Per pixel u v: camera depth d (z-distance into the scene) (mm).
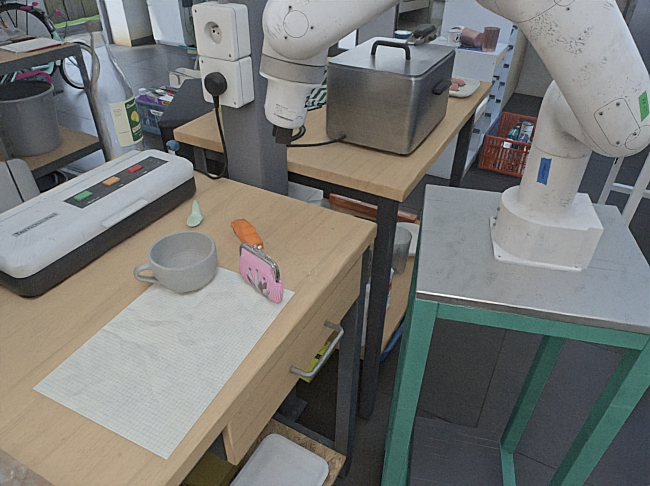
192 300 705
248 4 803
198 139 1204
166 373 595
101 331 652
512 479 1254
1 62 1738
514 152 2862
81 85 4196
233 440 609
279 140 590
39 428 531
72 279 742
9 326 658
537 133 662
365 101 1069
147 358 614
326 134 1218
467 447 1207
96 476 488
